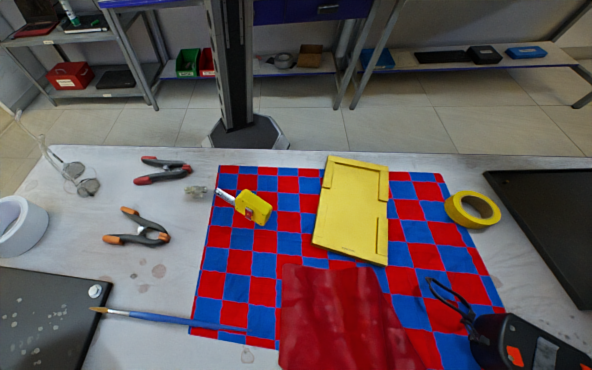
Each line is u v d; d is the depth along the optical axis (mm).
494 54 1433
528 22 1466
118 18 1298
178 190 411
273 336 273
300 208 361
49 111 2045
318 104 1666
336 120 1556
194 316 295
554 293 265
